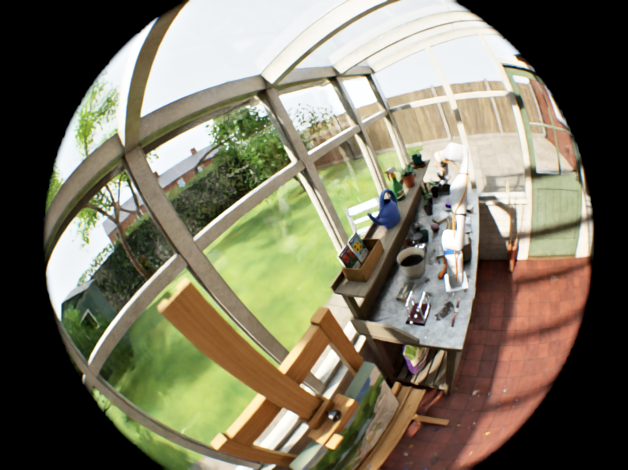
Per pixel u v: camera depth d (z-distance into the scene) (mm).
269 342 840
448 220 1566
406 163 1996
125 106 276
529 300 1382
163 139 634
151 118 483
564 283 1117
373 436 624
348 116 1366
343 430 469
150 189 526
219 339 299
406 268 1245
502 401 866
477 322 1613
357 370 636
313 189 1065
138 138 463
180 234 606
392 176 1366
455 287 1074
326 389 1083
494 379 1088
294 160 1014
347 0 397
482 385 1121
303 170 1018
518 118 1056
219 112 798
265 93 837
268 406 390
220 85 652
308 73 999
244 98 804
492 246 1954
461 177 893
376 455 608
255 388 336
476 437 742
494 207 1716
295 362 453
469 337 1549
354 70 1359
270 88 834
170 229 581
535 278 1485
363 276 961
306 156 1006
